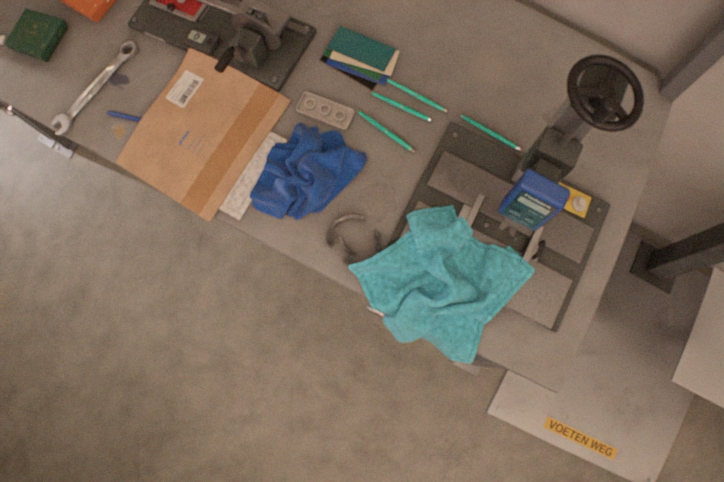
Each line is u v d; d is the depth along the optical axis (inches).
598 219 44.37
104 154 46.01
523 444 75.83
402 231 44.31
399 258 43.07
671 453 75.12
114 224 81.36
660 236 79.86
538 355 43.05
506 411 76.18
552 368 42.87
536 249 43.66
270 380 77.59
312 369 77.82
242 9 45.10
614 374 76.79
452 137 45.54
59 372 77.75
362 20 47.80
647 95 46.61
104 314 79.17
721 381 47.46
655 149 45.77
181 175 45.28
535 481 74.92
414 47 47.32
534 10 47.98
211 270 80.14
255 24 42.47
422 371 77.67
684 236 75.40
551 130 33.84
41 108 46.87
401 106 46.04
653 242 80.36
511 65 47.03
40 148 83.58
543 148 33.64
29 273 80.23
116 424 76.53
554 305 42.97
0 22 48.64
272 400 77.14
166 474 75.37
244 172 45.40
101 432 76.32
